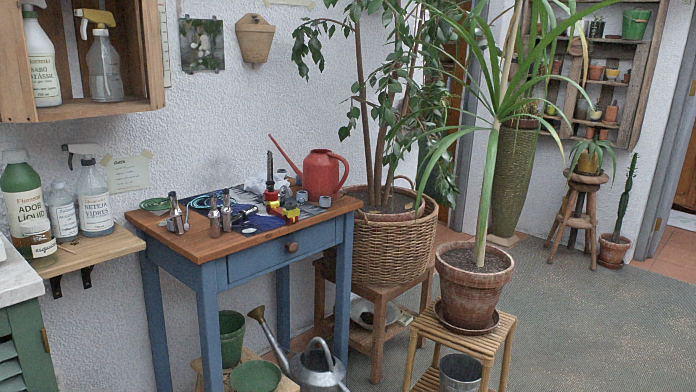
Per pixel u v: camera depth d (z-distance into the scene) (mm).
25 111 927
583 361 1977
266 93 1638
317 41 1527
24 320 792
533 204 3229
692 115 2845
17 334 789
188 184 1499
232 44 1489
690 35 2503
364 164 2144
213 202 1175
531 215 3255
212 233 1200
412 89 1344
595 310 2366
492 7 2800
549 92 2972
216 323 1216
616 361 1981
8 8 862
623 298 2488
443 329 1364
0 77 900
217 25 1426
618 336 2156
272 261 1323
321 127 1879
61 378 1268
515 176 2905
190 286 1224
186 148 1462
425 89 1860
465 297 1296
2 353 784
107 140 1278
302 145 1827
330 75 1845
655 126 2632
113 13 1195
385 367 1905
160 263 1323
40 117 947
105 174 1296
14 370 802
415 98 1357
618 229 2787
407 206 1785
